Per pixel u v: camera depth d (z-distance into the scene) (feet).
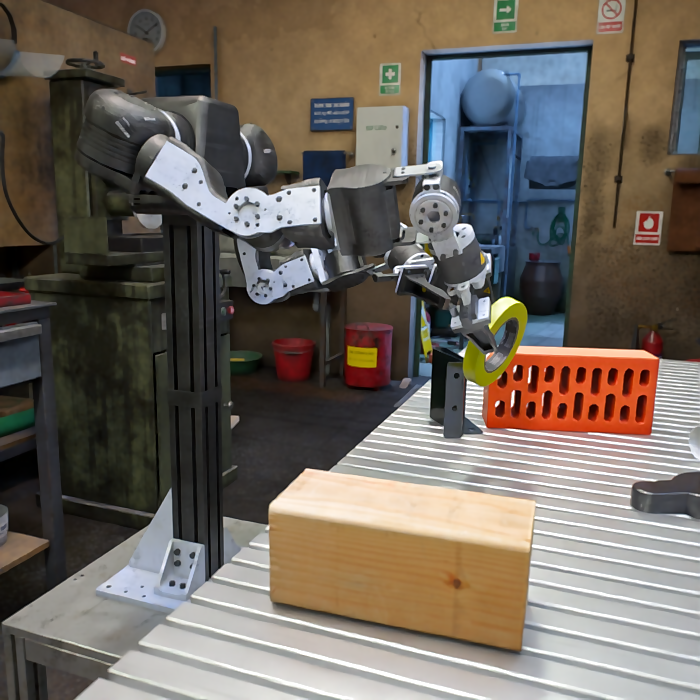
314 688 1.534
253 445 10.590
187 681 1.547
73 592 3.617
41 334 5.820
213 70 15.252
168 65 15.623
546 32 12.742
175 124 2.995
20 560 5.893
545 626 1.792
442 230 2.524
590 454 3.119
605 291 13.190
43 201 8.169
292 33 14.461
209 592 1.911
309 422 11.827
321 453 10.306
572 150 25.643
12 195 7.741
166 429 7.616
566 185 24.936
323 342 13.997
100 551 7.198
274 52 14.676
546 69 26.059
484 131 24.231
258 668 1.597
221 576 1.996
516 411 3.533
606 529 2.366
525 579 1.622
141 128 2.722
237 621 1.778
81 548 7.252
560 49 13.155
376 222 2.562
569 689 1.558
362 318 15.061
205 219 2.655
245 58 14.934
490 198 27.007
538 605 1.905
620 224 12.884
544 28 12.741
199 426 3.494
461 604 1.686
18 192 7.815
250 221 2.589
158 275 7.397
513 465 2.951
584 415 3.416
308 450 10.424
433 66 20.249
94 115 2.702
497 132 24.192
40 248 17.890
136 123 2.707
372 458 3.002
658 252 12.741
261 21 14.655
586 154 12.874
